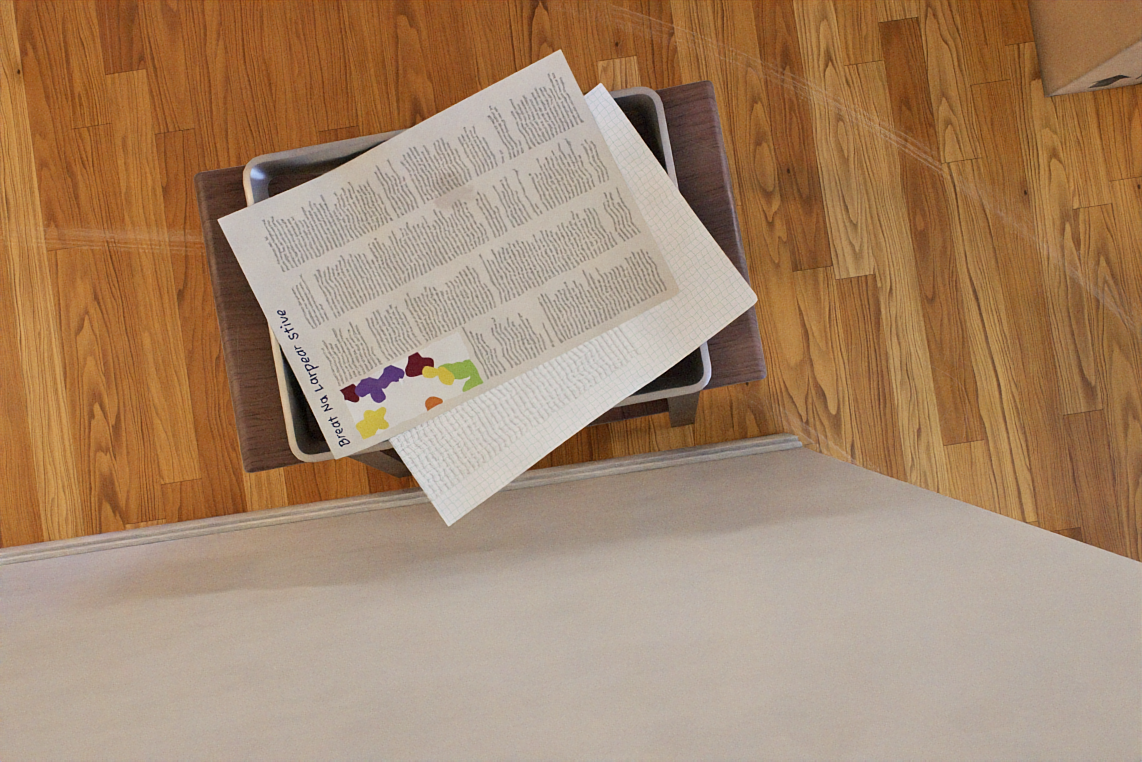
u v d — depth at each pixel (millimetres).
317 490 1434
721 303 786
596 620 580
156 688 573
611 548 803
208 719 497
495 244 811
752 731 378
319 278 805
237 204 814
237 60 1448
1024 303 1440
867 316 1440
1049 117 1446
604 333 811
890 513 777
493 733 418
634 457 1395
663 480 1202
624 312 810
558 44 1449
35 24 1449
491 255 811
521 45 1448
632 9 1450
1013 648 428
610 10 1450
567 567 751
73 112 1446
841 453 1435
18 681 642
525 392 800
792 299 1440
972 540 643
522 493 1285
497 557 839
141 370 1438
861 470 1038
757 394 1437
